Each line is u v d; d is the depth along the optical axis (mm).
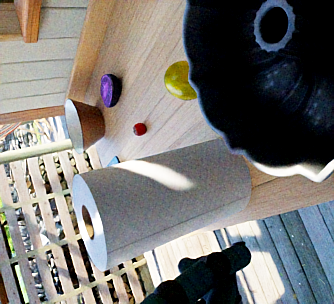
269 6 250
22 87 892
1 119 1017
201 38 362
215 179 417
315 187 361
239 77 377
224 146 459
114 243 342
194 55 358
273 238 1672
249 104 373
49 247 3004
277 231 1637
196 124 533
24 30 651
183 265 237
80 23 734
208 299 189
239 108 367
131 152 806
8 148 8118
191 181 399
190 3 334
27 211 3034
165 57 572
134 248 363
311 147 309
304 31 240
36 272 7405
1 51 719
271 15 269
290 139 328
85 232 411
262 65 376
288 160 296
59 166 3418
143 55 641
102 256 359
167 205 375
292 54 262
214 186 414
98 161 3520
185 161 415
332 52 268
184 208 388
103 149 998
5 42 697
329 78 309
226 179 425
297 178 380
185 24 349
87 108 892
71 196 3260
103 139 977
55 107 1078
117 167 391
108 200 345
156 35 583
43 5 639
